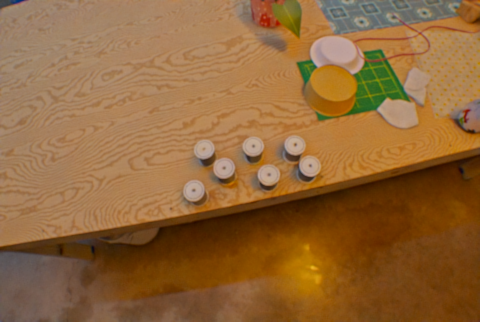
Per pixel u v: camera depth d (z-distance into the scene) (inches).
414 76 29.80
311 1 37.29
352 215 59.17
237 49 34.82
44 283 60.36
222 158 26.34
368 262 54.78
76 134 32.56
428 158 26.34
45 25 43.00
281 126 29.73
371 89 30.22
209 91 32.62
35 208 29.22
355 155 27.48
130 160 30.19
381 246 55.68
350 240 57.12
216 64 34.18
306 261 56.62
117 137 31.60
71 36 40.56
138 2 41.69
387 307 50.69
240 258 58.51
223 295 55.80
